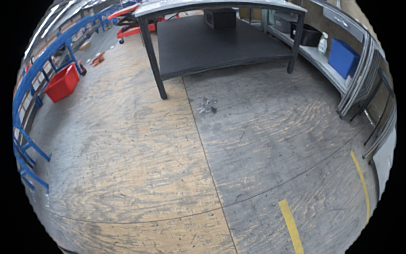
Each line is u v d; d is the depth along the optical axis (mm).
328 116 1021
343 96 915
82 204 697
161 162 905
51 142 1035
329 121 989
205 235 631
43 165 852
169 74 1077
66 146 1000
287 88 1243
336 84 965
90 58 2159
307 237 521
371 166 639
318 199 653
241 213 691
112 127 1099
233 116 1086
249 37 1414
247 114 1089
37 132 1151
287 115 1059
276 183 770
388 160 341
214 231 642
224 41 1350
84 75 1771
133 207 727
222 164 877
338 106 1002
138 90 1348
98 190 778
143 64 1649
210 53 1201
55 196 683
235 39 1377
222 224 664
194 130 1035
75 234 526
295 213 638
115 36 2757
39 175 768
